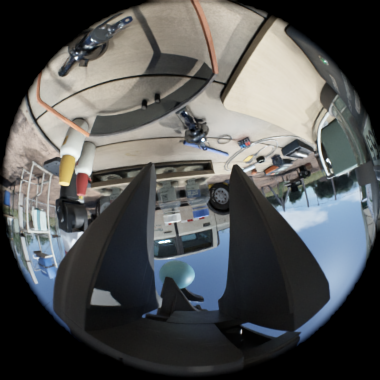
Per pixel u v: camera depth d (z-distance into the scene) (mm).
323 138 149
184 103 92
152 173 61
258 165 449
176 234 2630
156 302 58
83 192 128
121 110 114
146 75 81
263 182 5004
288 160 407
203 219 2885
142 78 81
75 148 88
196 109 147
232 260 55
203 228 2814
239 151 301
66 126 86
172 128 179
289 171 3682
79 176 124
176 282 150
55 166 132
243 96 108
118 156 214
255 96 106
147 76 81
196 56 66
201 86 76
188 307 124
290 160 406
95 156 184
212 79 67
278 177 4524
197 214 307
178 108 96
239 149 289
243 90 99
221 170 437
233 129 204
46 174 745
